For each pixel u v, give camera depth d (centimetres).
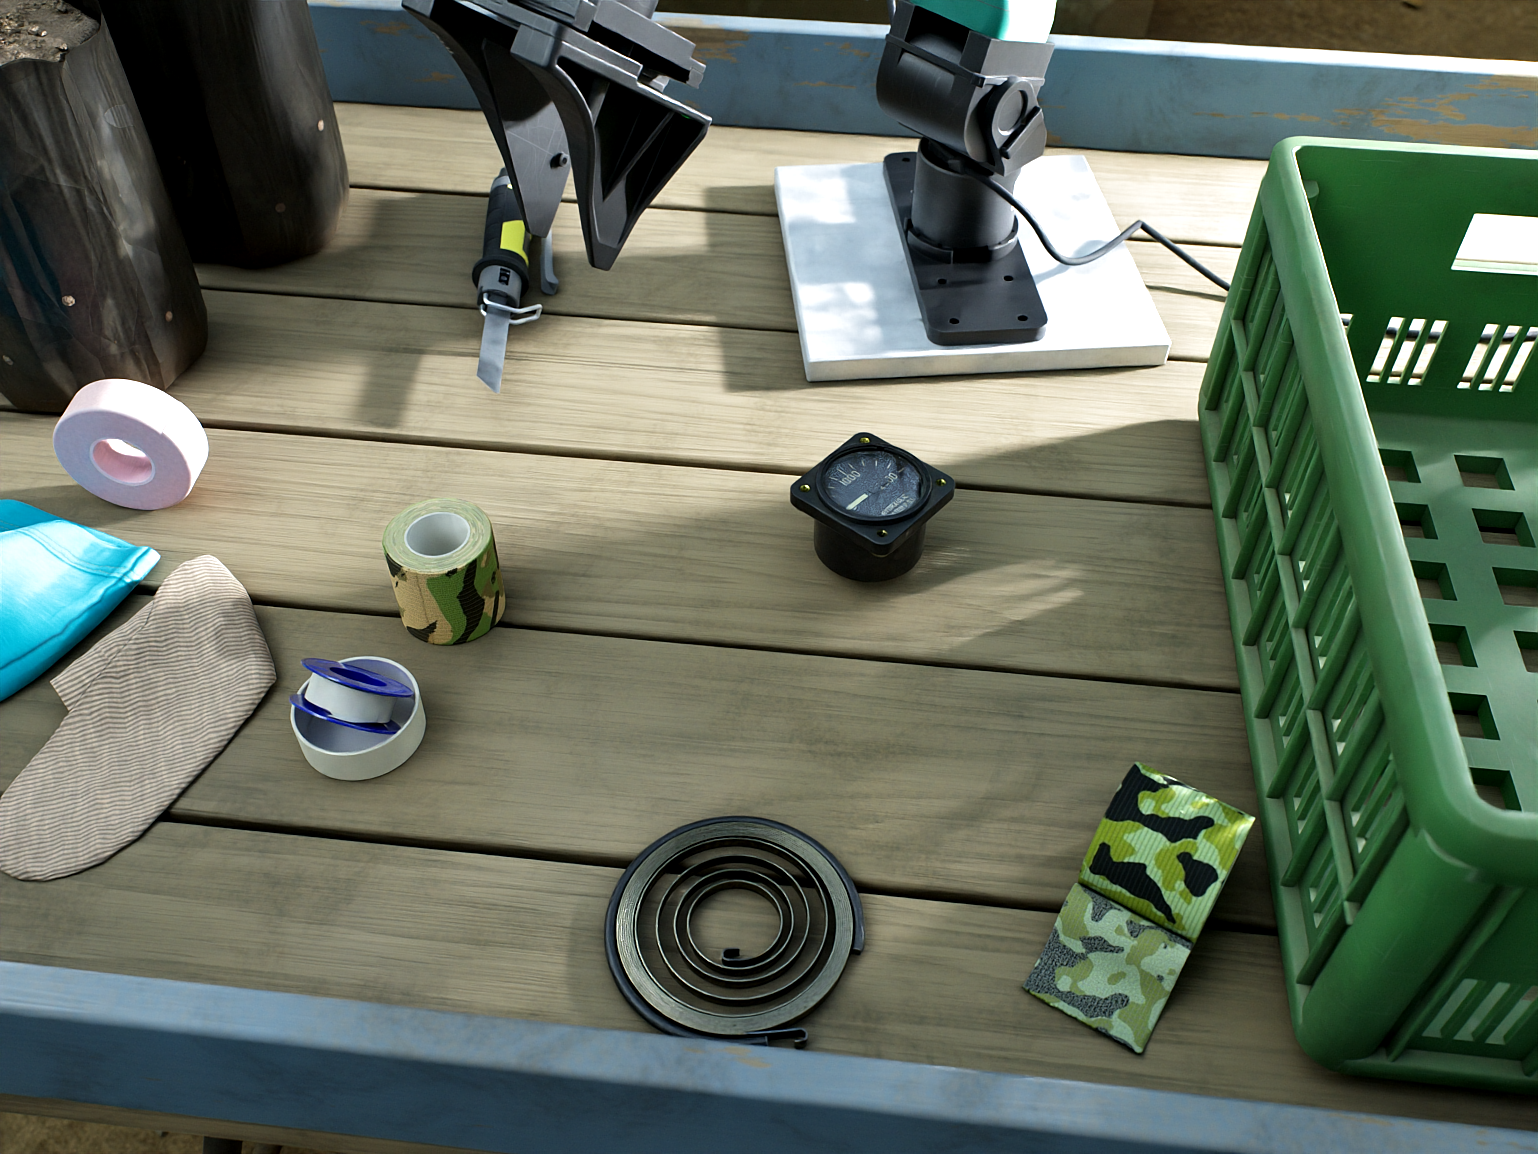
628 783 61.9
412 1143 51.4
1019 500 74.7
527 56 51.9
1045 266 86.5
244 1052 46.6
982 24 73.6
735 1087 44.8
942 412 79.6
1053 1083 44.9
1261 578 64.8
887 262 86.7
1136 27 263.7
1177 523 73.6
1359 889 48.0
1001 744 63.5
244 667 65.0
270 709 64.6
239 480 75.4
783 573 70.9
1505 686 64.5
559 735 63.7
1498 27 282.8
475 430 78.3
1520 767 61.3
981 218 83.0
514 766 62.5
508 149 60.6
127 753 62.5
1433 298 72.0
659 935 56.9
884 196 92.0
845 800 61.4
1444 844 41.9
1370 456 51.5
